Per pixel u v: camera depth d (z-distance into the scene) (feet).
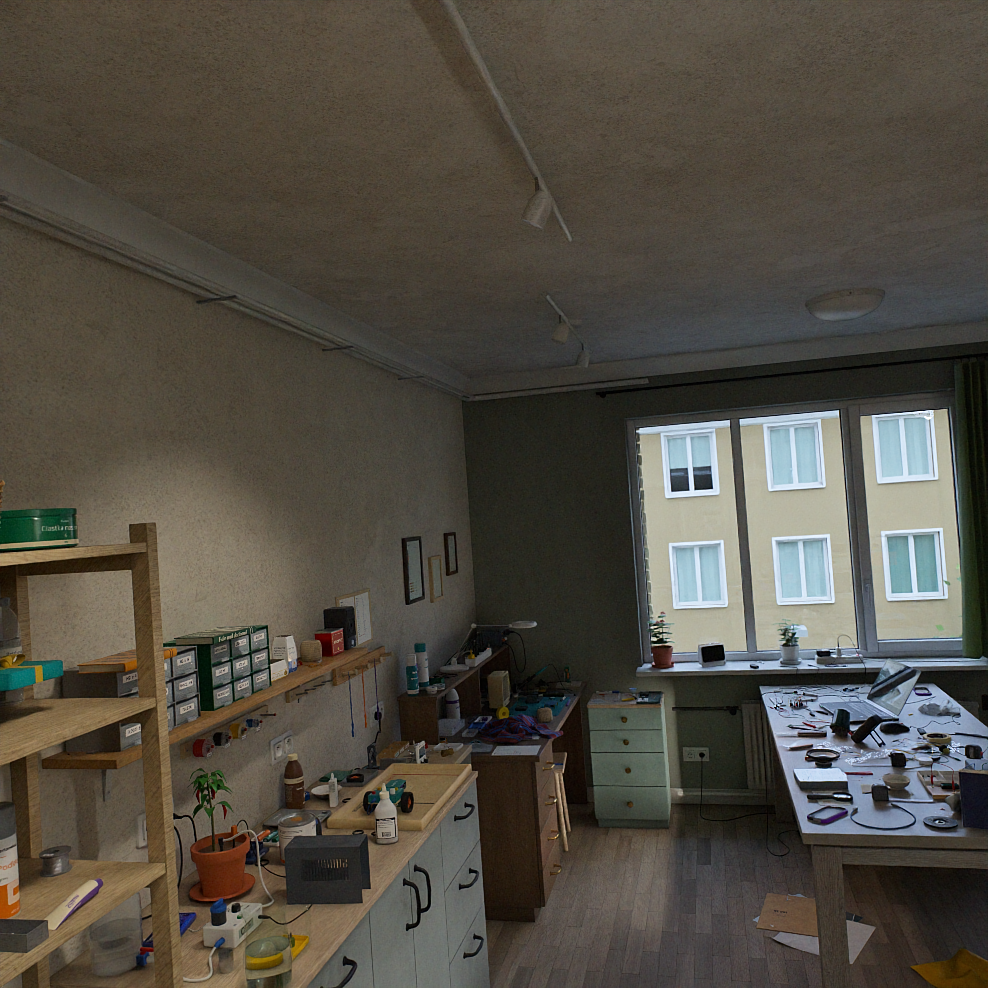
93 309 7.210
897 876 13.240
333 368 11.911
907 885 12.922
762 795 16.407
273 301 10.112
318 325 11.342
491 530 18.086
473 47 5.008
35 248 6.618
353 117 6.026
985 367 15.285
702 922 12.227
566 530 17.691
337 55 5.210
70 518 5.464
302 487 10.727
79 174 6.655
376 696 12.554
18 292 6.417
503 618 18.009
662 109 6.230
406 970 7.830
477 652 15.614
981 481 15.477
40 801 6.268
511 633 17.965
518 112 6.122
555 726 14.094
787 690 15.649
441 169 7.039
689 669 16.721
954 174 7.969
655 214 8.511
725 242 9.616
